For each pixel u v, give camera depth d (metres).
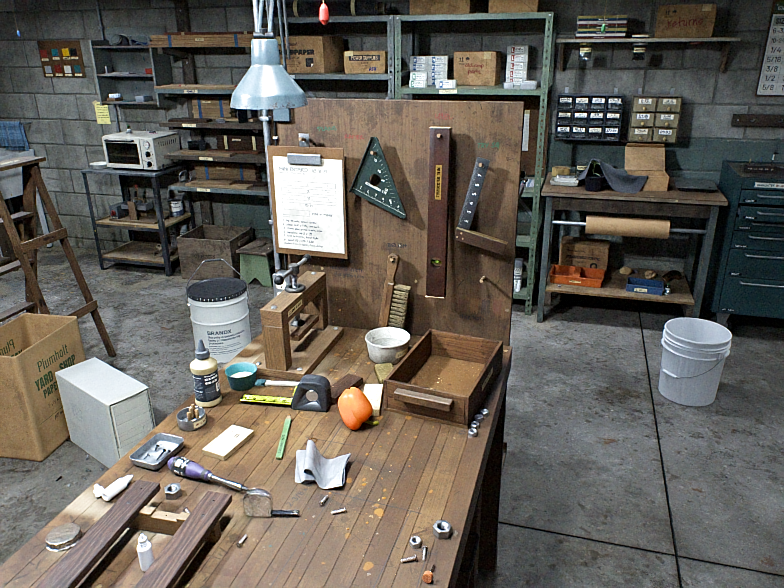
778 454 2.802
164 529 1.162
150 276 4.982
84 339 3.950
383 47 4.308
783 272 3.631
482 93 3.789
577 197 3.715
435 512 1.213
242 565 1.096
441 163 1.665
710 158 3.993
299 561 1.103
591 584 2.152
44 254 5.520
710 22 3.504
